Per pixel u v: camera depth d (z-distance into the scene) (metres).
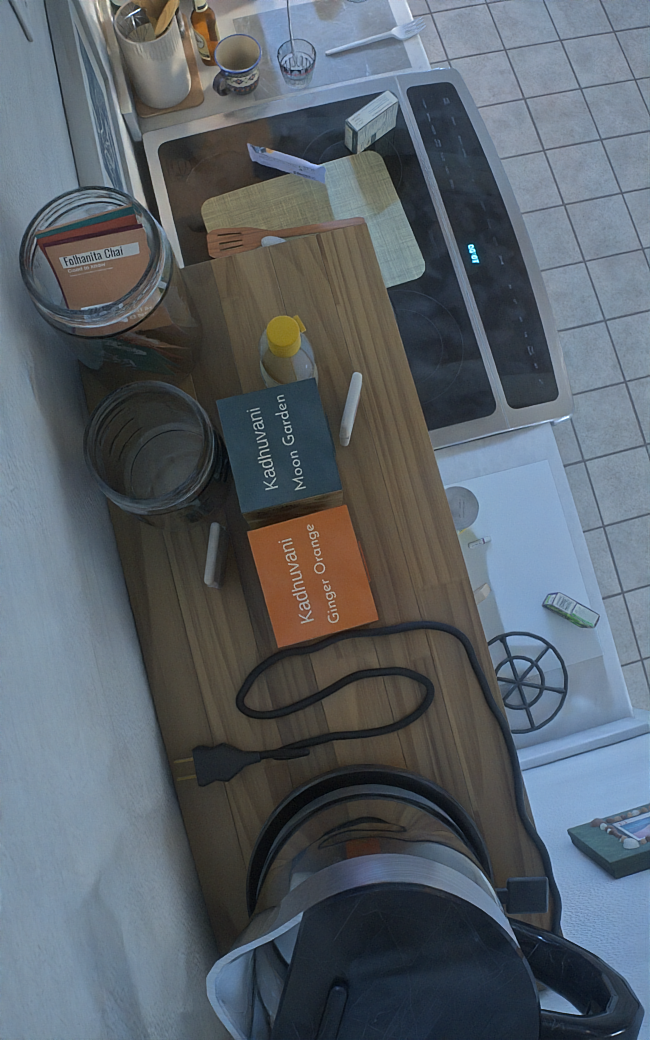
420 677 0.619
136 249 0.528
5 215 0.539
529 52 2.687
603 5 2.718
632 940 0.633
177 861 0.562
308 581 0.503
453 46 2.690
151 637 0.629
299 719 0.620
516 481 1.552
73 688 0.445
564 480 1.553
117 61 1.573
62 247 0.517
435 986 0.357
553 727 1.491
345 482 0.645
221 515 0.642
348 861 0.414
